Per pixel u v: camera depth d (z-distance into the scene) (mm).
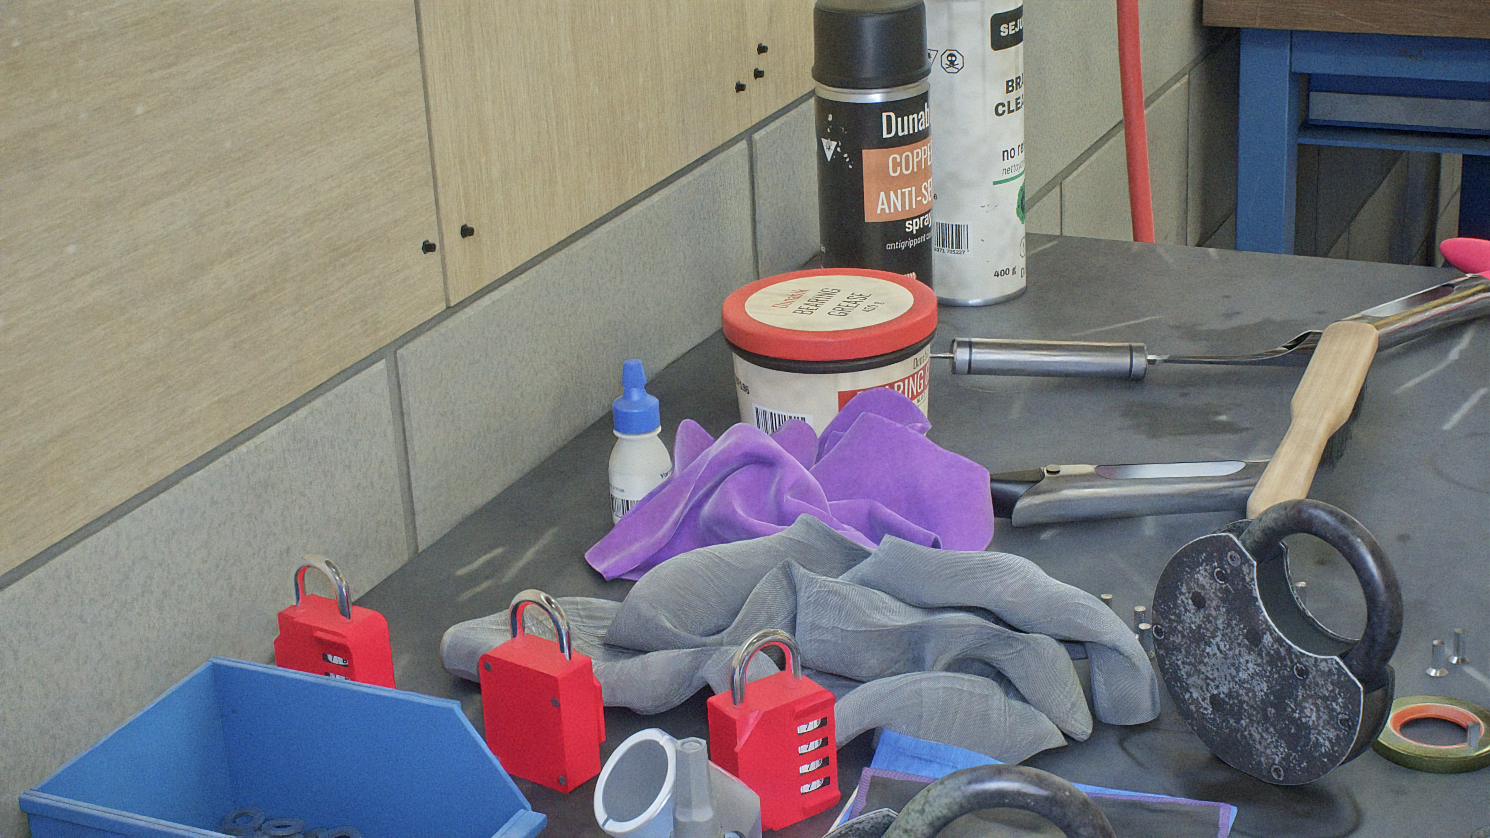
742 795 835
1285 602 906
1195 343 1374
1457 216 4012
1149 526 1147
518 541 1169
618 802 837
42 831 819
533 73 1231
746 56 1457
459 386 1201
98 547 966
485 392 1224
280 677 888
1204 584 918
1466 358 1330
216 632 1044
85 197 935
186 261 996
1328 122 2445
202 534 1027
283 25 1037
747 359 1206
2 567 916
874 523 1126
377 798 888
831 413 1199
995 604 945
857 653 950
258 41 1023
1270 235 2440
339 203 1090
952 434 1266
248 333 1040
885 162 1336
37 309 918
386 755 879
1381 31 2289
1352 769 930
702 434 1223
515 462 1260
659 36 1352
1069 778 934
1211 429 1254
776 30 1492
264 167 1036
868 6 1317
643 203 1361
